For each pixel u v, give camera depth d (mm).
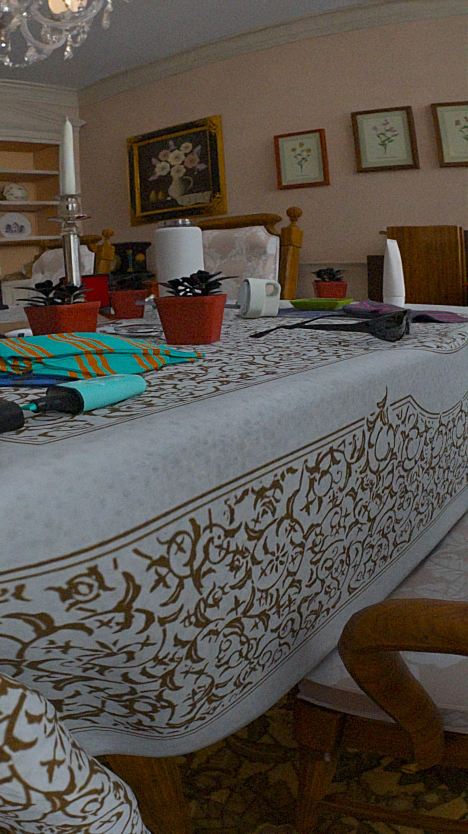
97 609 223
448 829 398
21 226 3681
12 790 149
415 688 328
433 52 1969
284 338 603
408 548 518
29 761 158
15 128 3085
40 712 175
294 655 372
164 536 246
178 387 372
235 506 289
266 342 575
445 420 537
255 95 2615
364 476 408
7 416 271
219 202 2940
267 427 300
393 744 390
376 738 397
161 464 245
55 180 3541
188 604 260
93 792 171
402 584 531
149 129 3117
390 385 415
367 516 426
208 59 2678
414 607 291
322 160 2513
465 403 587
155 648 247
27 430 280
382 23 2026
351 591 433
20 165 3557
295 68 2417
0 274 3665
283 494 325
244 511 296
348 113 2358
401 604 299
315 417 337
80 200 3663
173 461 250
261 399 308
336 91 2344
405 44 2027
